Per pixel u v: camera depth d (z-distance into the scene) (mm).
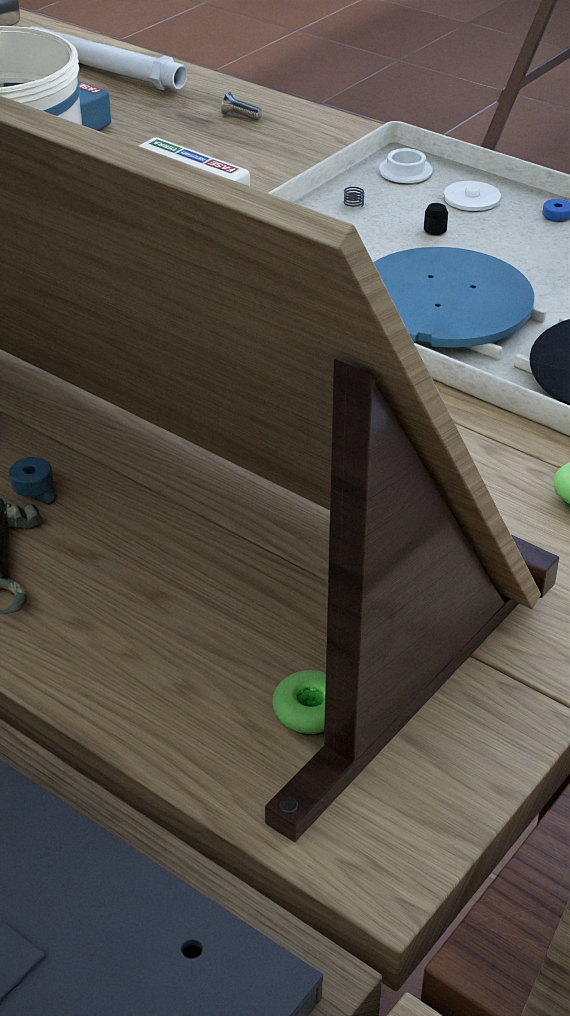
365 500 489
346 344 453
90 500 731
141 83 1150
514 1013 504
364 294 405
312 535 709
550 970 288
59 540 706
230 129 1081
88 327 640
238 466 753
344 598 525
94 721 613
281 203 396
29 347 765
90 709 618
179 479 744
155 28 3390
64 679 632
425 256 895
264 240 409
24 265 602
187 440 750
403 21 3424
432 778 588
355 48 3290
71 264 557
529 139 2908
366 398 462
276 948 507
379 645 551
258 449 671
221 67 3205
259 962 503
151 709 618
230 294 475
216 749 600
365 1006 514
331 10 3482
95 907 520
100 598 673
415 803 578
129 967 501
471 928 532
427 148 1040
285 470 679
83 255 535
